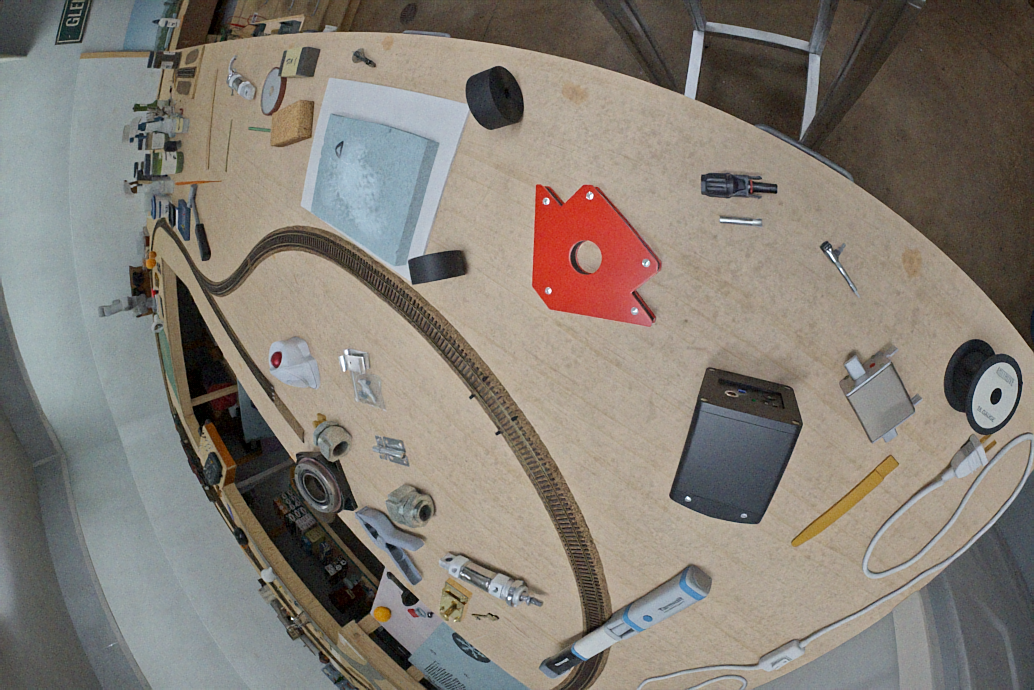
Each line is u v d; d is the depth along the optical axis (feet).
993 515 0.432
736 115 3.234
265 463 9.656
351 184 1.472
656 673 1.280
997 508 0.424
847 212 0.666
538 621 1.607
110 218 5.276
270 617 6.206
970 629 0.424
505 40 4.409
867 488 0.724
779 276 0.806
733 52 3.006
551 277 1.102
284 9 4.589
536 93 1.037
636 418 1.115
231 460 6.217
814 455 0.823
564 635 1.534
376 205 1.416
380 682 3.986
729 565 1.019
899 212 2.470
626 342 1.082
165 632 4.581
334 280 1.816
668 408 1.051
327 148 1.527
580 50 3.934
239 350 2.906
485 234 1.263
